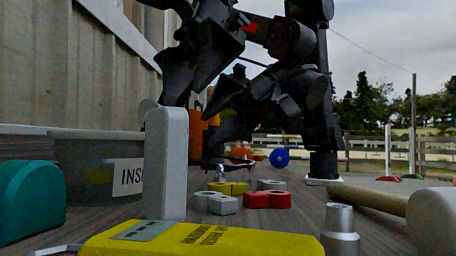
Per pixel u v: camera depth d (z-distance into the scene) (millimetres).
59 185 340
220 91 521
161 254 184
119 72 1023
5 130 518
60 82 681
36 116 619
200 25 368
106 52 912
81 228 339
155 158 349
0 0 540
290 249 186
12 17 565
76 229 336
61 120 681
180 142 335
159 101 791
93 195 457
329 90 697
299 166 1241
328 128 680
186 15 425
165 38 1540
